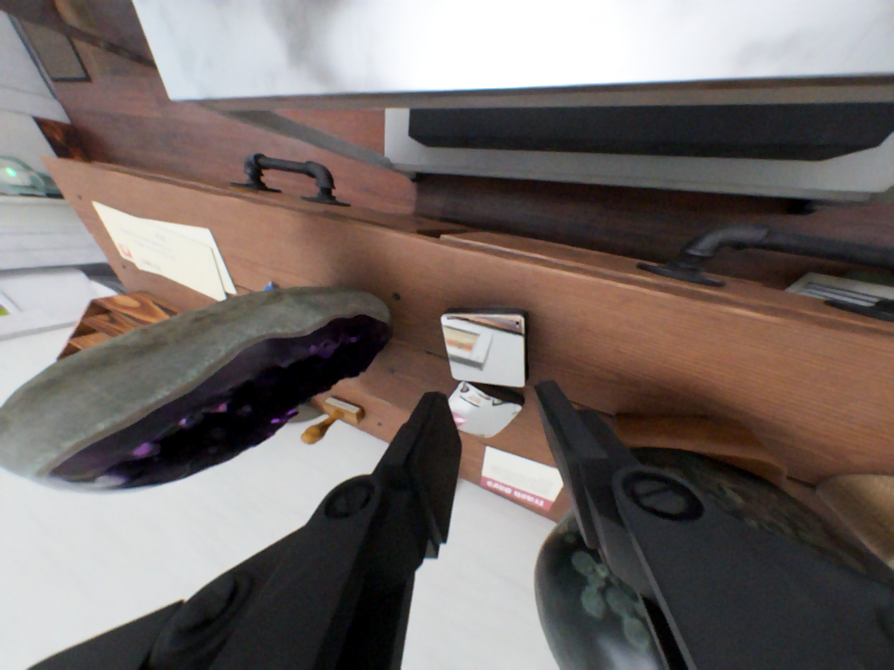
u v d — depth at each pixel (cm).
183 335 12.6
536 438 25.9
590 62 18.6
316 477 33.5
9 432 8.9
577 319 17.7
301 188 114.6
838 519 18.1
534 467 28.1
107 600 21.7
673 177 52.5
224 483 31.2
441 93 23.4
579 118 46.4
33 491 27.6
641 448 17.0
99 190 33.0
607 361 18.5
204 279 33.7
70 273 168.5
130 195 30.9
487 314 16.9
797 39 15.0
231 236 27.6
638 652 8.0
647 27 16.8
